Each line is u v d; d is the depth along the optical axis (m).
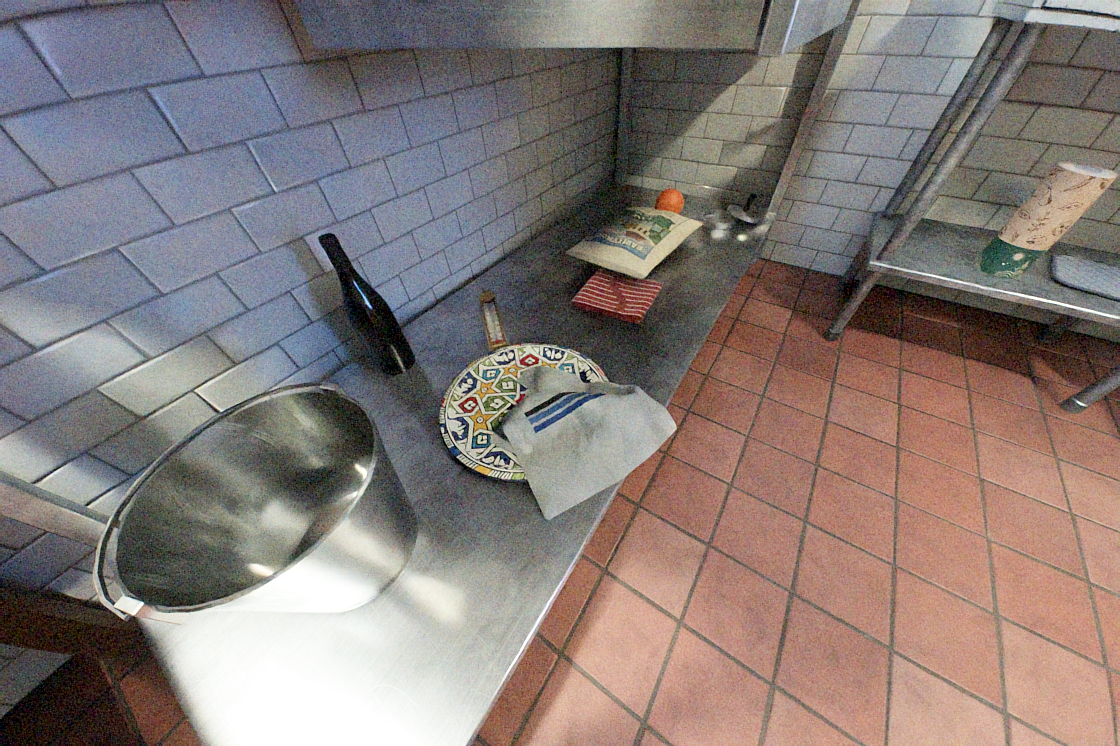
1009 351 1.020
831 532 0.700
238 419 0.426
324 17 0.478
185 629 0.459
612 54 1.218
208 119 0.504
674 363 0.761
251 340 0.654
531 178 1.115
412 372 0.775
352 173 0.687
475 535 0.528
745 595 0.632
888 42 0.920
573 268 1.053
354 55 0.619
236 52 0.501
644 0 0.289
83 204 0.442
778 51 0.263
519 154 1.033
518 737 0.522
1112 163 0.833
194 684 0.420
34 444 0.481
